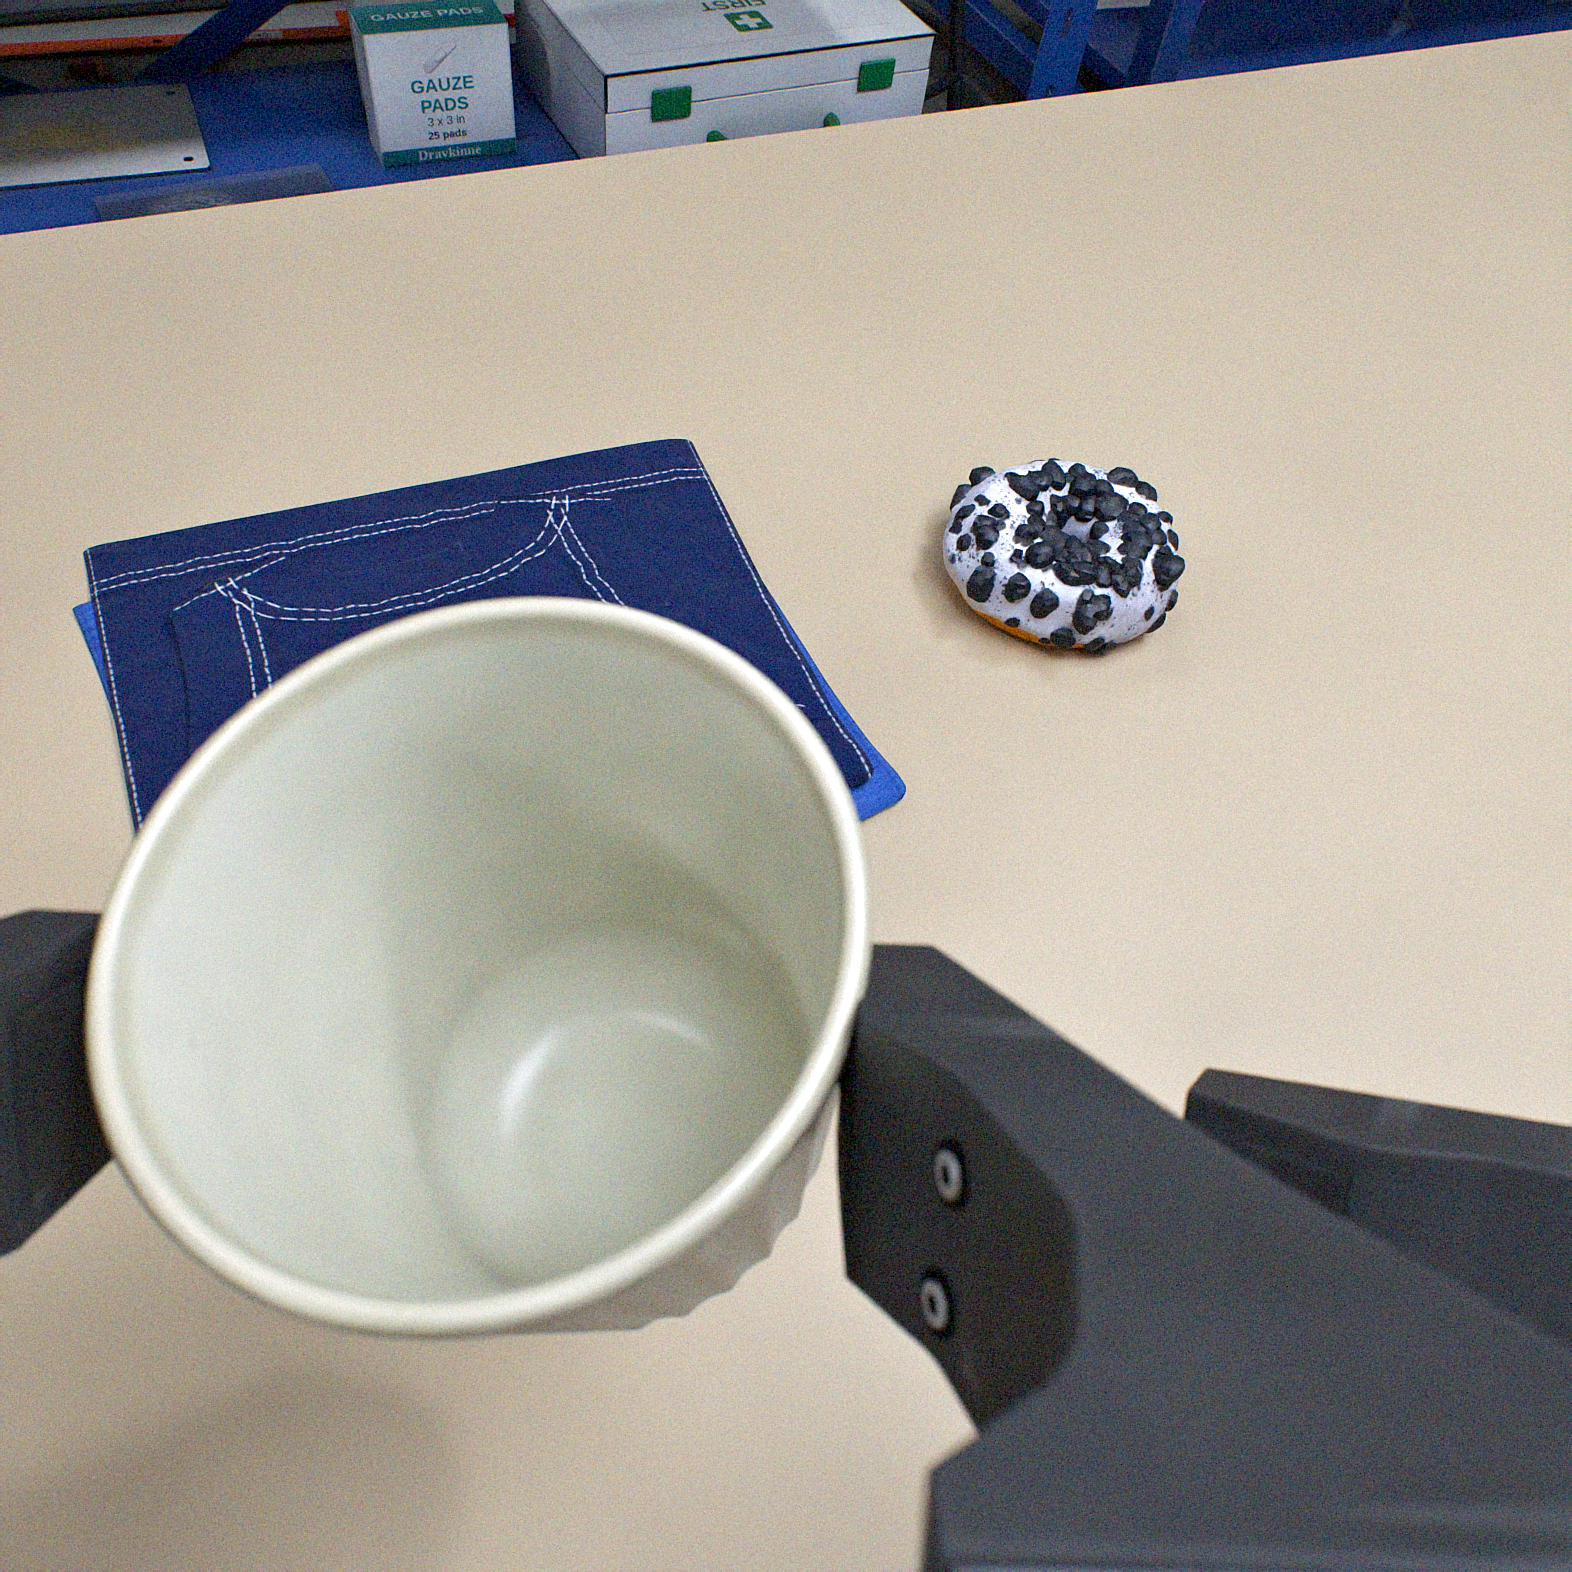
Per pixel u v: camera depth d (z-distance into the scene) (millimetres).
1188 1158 88
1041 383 521
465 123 913
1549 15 2133
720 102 914
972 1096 96
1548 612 473
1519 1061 358
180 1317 280
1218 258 595
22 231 821
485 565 413
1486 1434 62
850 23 948
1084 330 547
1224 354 549
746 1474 275
